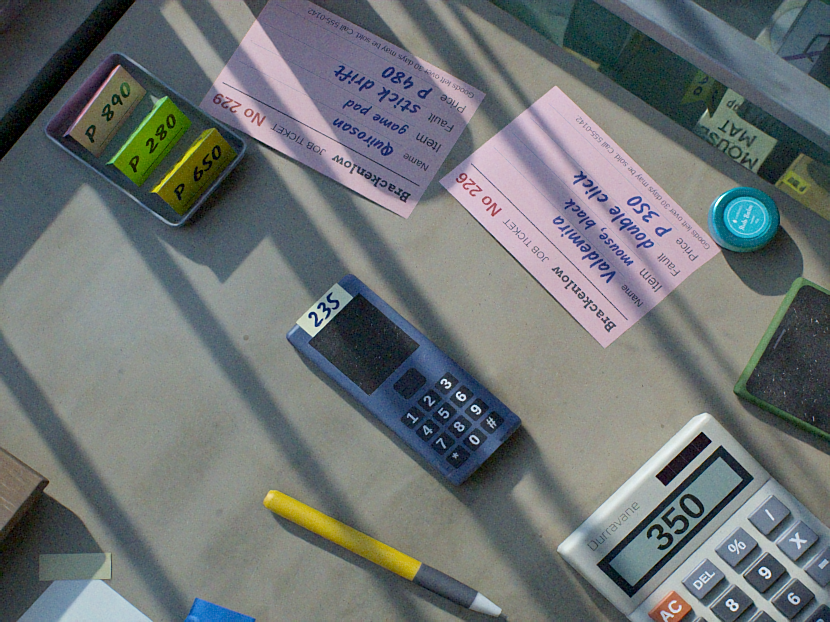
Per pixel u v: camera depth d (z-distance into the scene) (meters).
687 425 0.802
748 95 0.799
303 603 0.798
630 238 0.826
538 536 0.805
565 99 0.838
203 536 0.803
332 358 0.804
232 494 0.806
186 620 0.786
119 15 0.871
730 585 0.789
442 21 0.845
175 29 0.843
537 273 0.822
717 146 1.200
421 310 0.821
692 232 0.828
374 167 0.830
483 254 0.826
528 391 0.816
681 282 0.825
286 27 0.842
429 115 0.835
